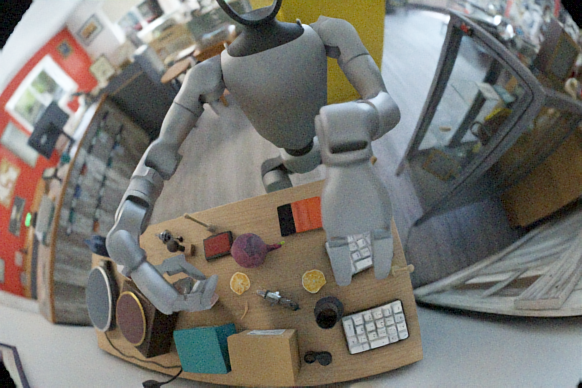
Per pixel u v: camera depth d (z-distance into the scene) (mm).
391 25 2166
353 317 338
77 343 379
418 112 1488
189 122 340
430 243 1131
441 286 774
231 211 487
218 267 443
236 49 295
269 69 315
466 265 1019
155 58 1784
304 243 428
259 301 401
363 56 298
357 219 228
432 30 2039
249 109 389
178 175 1726
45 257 614
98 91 1163
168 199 1653
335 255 254
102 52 2093
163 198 1672
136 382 282
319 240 424
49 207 766
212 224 469
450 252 1078
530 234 733
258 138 1674
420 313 686
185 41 2864
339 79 1352
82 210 975
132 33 2085
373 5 862
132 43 2269
